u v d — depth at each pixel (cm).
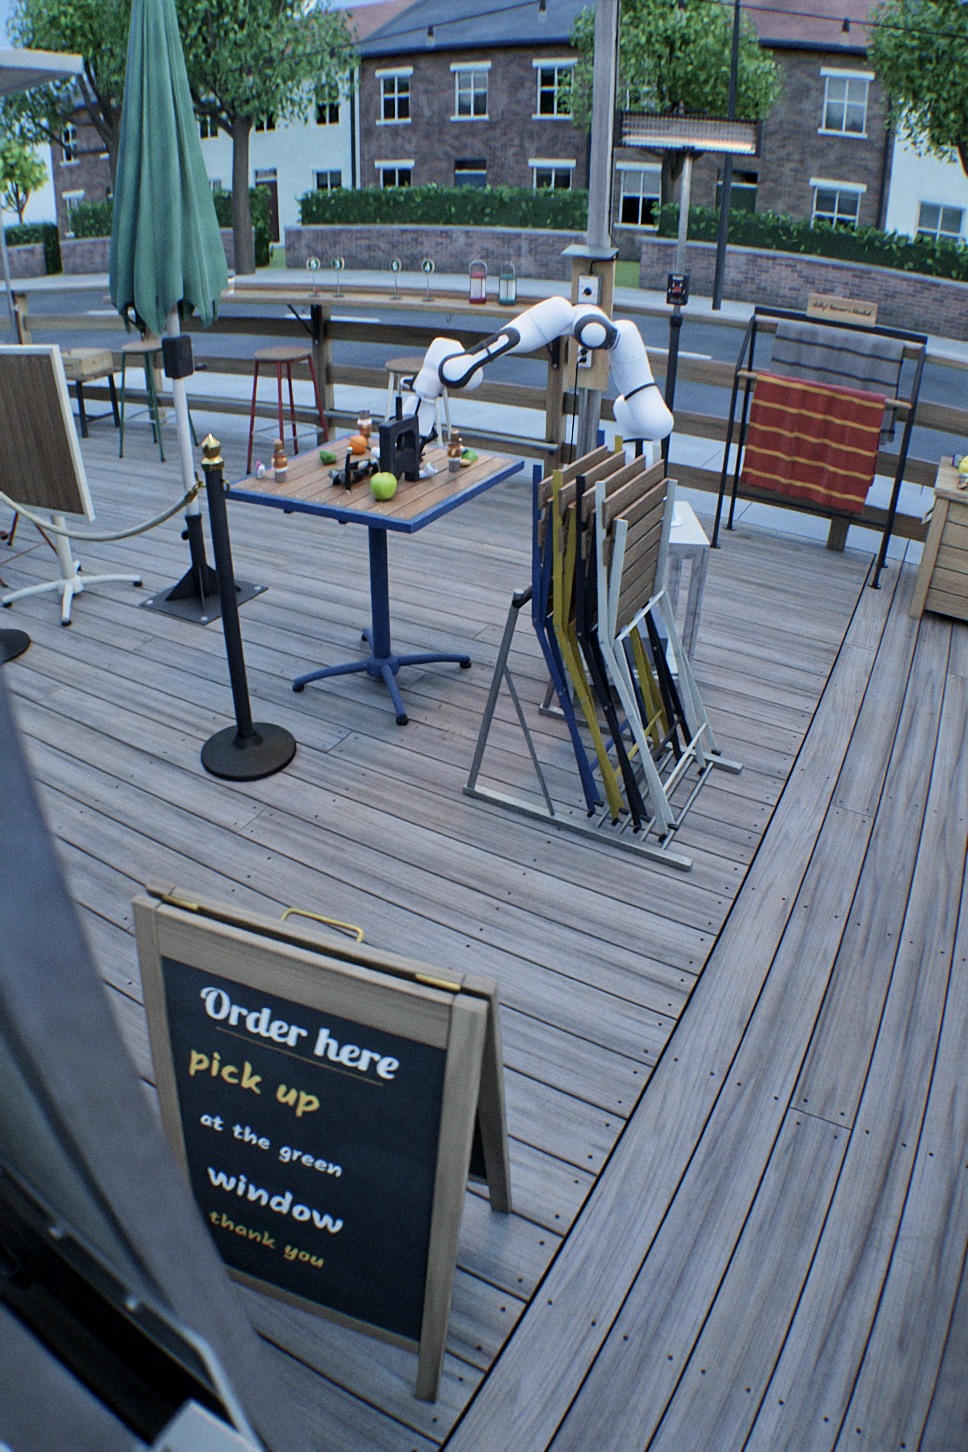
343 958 99.9
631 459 266.6
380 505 249.1
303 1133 108.7
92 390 647.1
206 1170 119.4
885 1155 160.8
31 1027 31.3
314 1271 119.9
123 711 297.4
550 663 231.9
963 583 348.9
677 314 371.7
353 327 509.6
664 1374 127.6
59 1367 30.6
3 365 307.9
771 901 224.0
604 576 211.8
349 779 266.8
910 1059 180.4
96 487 505.8
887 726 293.8
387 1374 128.3
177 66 256.8
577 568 214.5
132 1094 37.5
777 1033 188.6
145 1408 120.0
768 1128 168.3
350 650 333.3
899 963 204.4
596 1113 173.0
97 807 253.5
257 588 376.8
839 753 280.0
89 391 649.3
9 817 28.0
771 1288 139.5
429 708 300.1
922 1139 163.1
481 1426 121.0
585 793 249.5
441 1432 120.1
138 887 226.0
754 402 383.4
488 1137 126.2
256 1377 58.0
